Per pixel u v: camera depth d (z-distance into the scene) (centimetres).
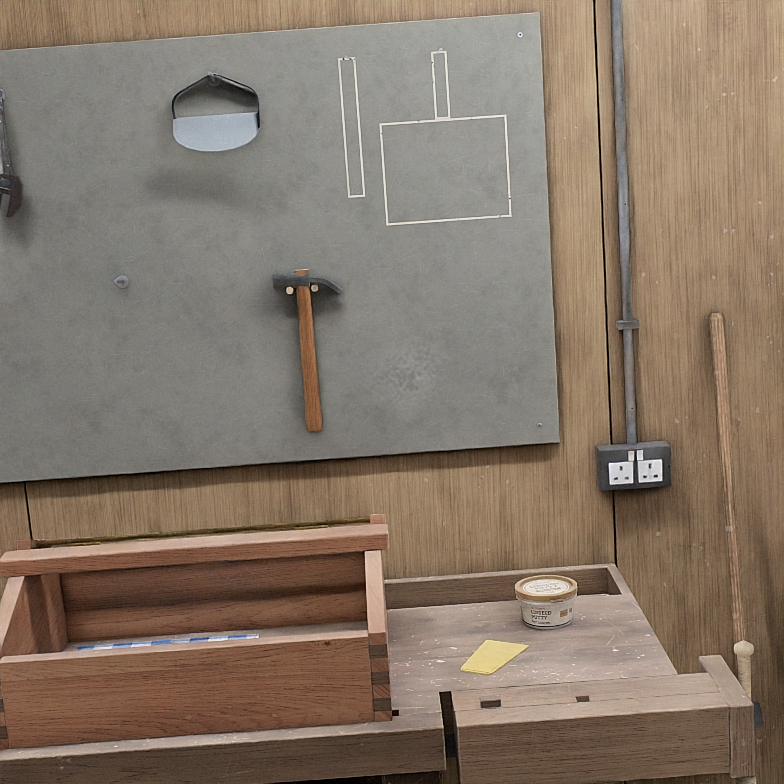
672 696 222.0
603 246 280.2
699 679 227.7
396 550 290.6
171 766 217.4
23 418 281.6
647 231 278.5
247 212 274.4
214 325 278.7
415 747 217.6
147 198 273.5
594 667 235.5
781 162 276.4
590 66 272.0
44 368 279.7
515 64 269.8
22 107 269.6
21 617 232.9
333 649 217.9
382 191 274.1
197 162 272.3
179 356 279.8
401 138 272.1
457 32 268.4
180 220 274.4
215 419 282.4
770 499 290.0
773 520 290.9
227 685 218.7
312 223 275.1
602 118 274.0
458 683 233.0
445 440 284.2
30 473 283.9
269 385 281.3
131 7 268.2
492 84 270.5
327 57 268.9
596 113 273.8
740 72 272.8
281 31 267.7
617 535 290.9
